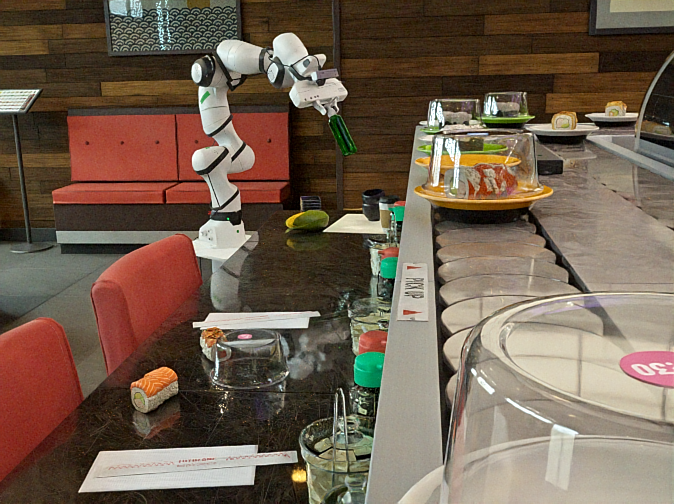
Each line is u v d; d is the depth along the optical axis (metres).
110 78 5.441
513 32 3.929
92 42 5.397
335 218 2.569
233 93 5.377
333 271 1.897
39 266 5.026
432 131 1.615
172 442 1.039
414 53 4.012
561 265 0.660
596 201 0.897
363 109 4.111
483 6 3.913
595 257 0.639
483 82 4.004
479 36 3.955
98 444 1.038
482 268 0.629
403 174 4.168
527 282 0.585
